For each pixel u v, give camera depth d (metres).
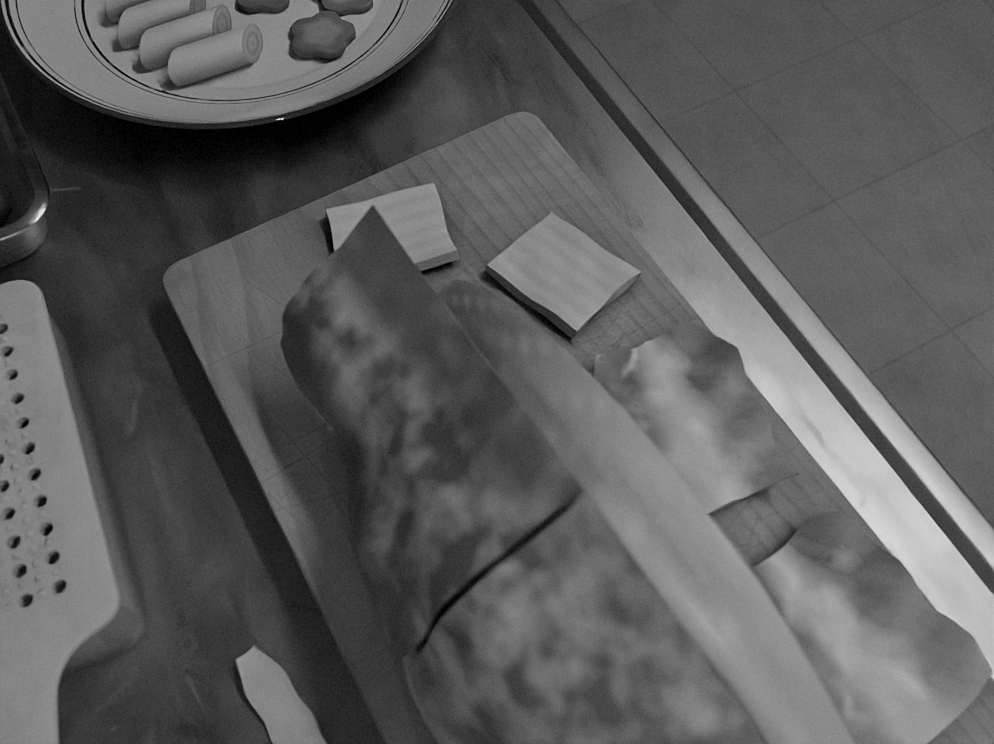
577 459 0.282
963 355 1.412
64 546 0.339
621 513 0.271
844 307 1.453
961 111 1.658
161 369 0.435
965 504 0.401
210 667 0.369
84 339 0.443
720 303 0.455
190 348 0.441
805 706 0.256
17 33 0.494
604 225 0.447
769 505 0.378
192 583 0.386
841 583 0.356
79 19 0.527
